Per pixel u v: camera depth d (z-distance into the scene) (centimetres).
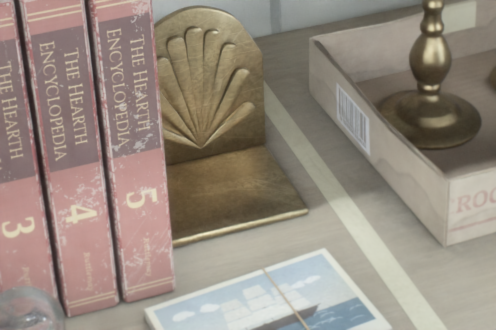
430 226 80.4
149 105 69.7
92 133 69.4
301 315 72.9
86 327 74.7
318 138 92.7
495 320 72.7
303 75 101.8
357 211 83.7
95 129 69.3
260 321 72.7
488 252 78.6
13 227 70.8
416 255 78.9
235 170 88.3
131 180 71.8
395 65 100.0
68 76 67.1
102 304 75.7
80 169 70.3
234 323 72.7
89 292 74.9
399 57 99.8
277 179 86.8
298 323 72.3
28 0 64.2
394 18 110.3
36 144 72.0
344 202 84.7
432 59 88.6
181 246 81.5
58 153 69.3
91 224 72.4
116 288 75.7
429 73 89.0
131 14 66.5
